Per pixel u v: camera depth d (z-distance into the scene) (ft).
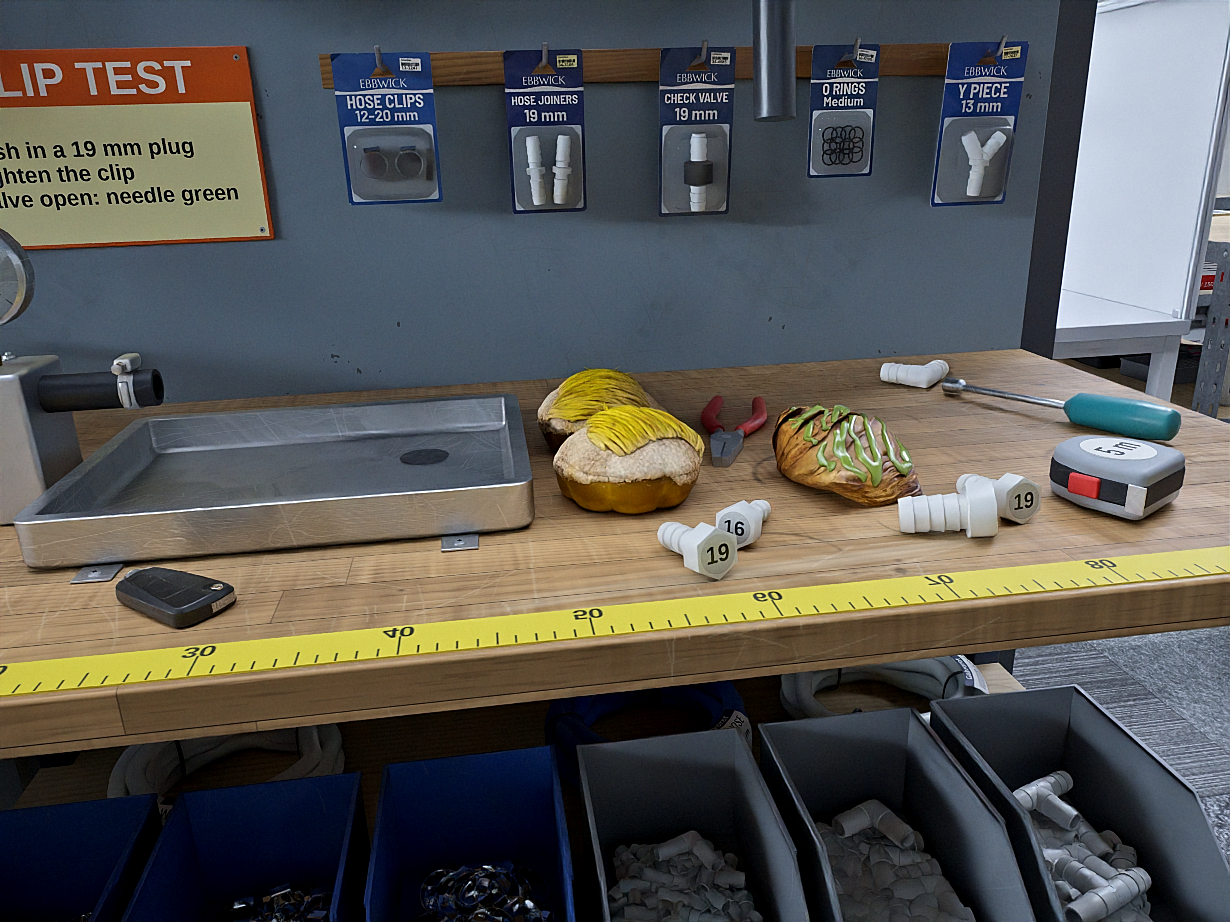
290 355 3.178
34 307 3.010
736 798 2.867
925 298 3.451
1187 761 5.765
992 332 3.535
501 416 2.674
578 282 3.243
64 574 1.865
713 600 1.664
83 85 2.817
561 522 2.046
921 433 2.582
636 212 3.195
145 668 1.500
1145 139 6.861
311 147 2.979
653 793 2.844
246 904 2.632
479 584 1.766
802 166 3.228
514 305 3.236
